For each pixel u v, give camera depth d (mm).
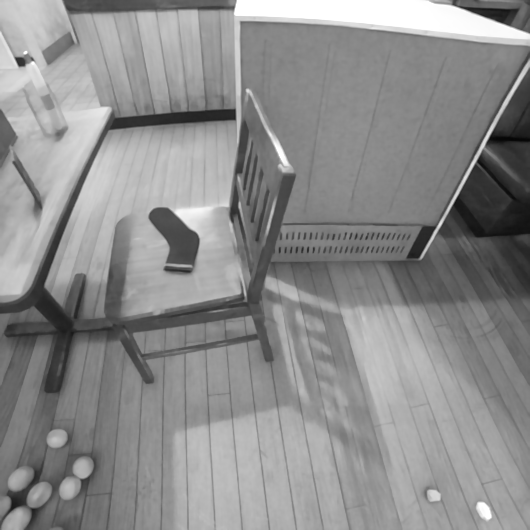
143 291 852
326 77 869
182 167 1993
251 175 821
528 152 1515
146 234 989
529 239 1733
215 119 2411
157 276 886
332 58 825
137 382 1120
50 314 1079
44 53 3328
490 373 1187
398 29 757
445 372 1191
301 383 1155
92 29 1769
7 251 533
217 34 1920
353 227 1347
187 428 1029
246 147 927
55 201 628
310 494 913
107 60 1922
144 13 1754
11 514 793
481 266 1569
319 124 988
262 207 727
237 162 962
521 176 1360
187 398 1097
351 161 1105
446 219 1796
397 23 778
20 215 597
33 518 828
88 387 1090
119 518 841
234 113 2397
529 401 1112
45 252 538
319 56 823
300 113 959
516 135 1569
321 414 1083
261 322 951
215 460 968
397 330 1312
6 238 554
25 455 926
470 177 1664
